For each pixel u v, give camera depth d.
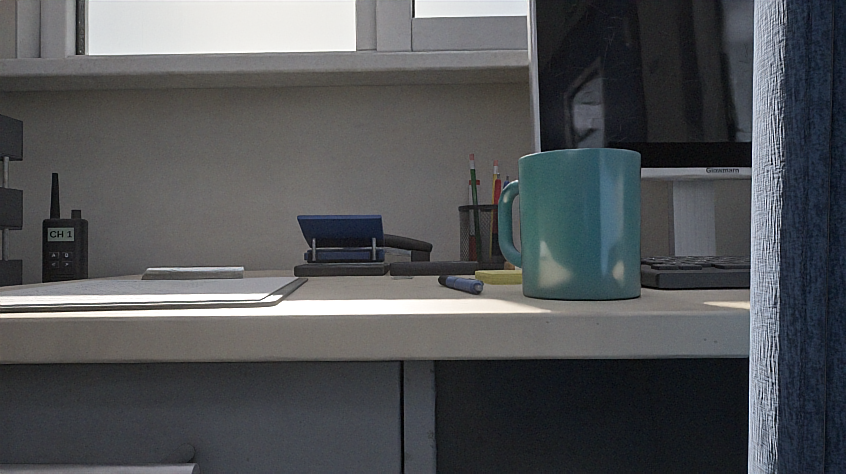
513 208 1.039
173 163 1.053
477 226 0.931
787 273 0.147
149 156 1.054
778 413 0.151
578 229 0.384
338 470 0.362
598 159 0.383
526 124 1.042
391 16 1.085
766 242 0.154
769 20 0.151
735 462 0.947
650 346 0.321
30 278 1.052
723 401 0.949
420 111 1.047
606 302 0.374
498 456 0.954
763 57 0.154
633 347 0.321
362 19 1.108
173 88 1.052
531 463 0.953
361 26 1.108
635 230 0.395
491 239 0.977
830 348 0.145
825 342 0.144
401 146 1.046
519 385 0.956
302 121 1.050
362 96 1.049
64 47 1.118
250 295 0.403
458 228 1.040
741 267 0.496
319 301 0.404
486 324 0.323
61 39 1.118
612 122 0.816
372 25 1.108
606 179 0.384
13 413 0.367
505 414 0.955
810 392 0.146
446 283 0.524
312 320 0.325
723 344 0.320
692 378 0.951
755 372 0.161
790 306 0.147
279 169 1.049
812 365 0.145
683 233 0.893
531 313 0.324
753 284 0.162
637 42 0.829
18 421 0.367
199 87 1.047
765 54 0.153
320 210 1.046
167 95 1.056
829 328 0.145
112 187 1.054
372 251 0.826
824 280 0.143
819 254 0.143
